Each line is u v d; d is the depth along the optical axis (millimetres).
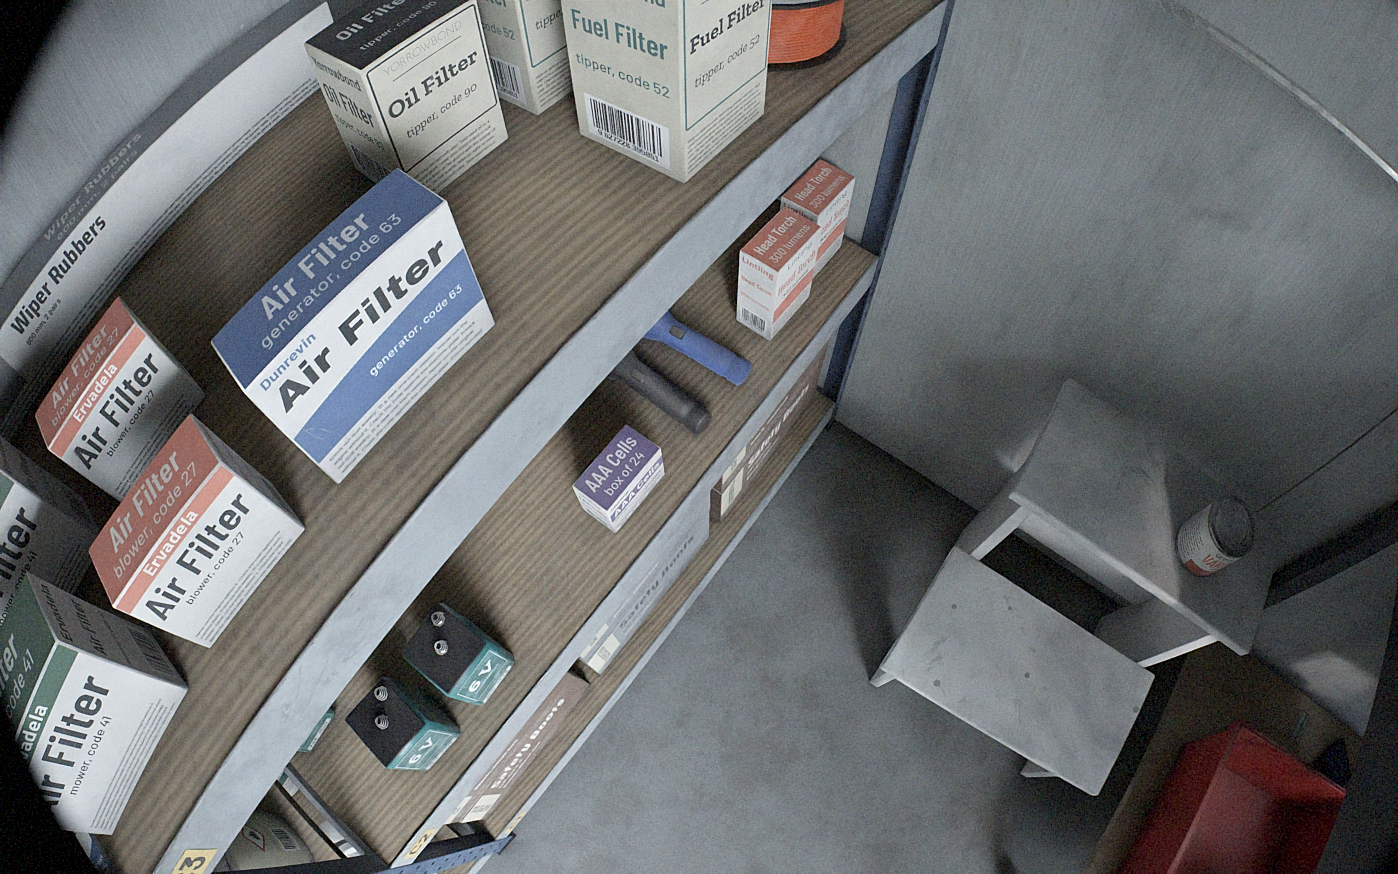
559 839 1007
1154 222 632
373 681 655
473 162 441
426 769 608
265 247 412
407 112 365
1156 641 901
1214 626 701
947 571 990
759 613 1204
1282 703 957
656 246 412
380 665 664
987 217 784
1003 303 873
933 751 1096
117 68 363
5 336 299
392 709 554
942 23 597
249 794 288
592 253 408
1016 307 863
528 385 365
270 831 518
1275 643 956
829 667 1163
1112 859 856
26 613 181
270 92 451
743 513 1183
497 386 367
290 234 417
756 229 941
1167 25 463
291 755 316
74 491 309
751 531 1271
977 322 931
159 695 253
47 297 331
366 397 322
